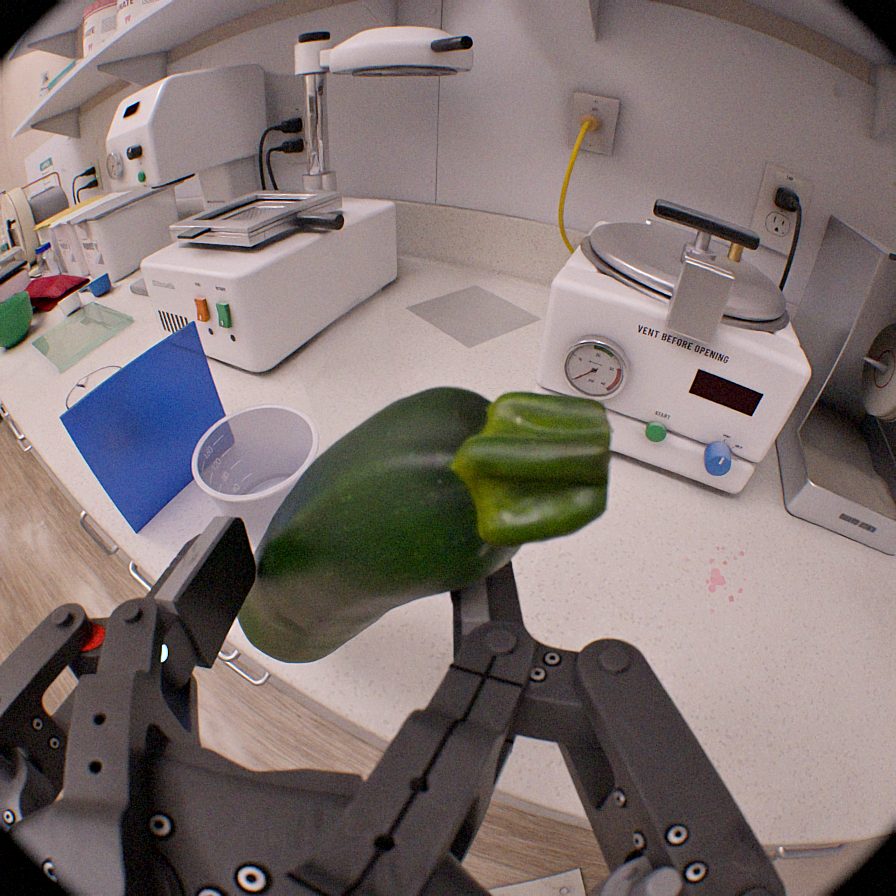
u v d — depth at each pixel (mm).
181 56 560
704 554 306
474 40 423
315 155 487
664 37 324
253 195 495
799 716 199
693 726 210
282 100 582
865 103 229
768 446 292
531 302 595
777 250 431
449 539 59
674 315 263
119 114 417
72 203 1045
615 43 358
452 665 65
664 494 351
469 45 299
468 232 625
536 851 706
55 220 705
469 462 54
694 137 400
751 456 304
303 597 92
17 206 697
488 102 484
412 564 61
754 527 324
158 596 76
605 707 55
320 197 453
